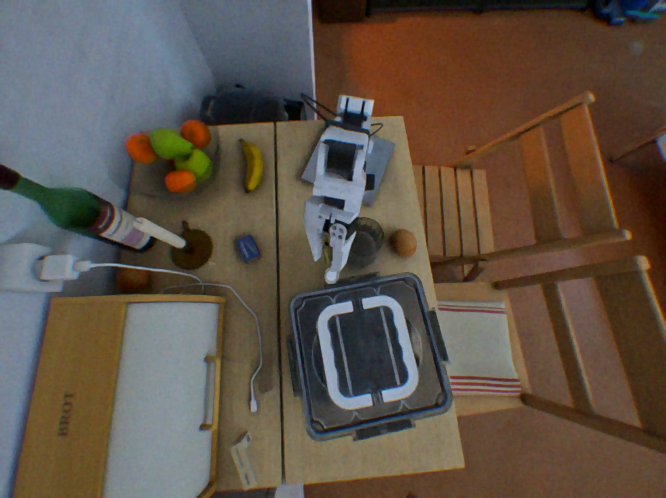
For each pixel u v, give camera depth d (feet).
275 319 1.838
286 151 2.207
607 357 4.044
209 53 3.724
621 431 1.760
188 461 1.383
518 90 5.455
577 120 2.206
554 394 3.897
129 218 1.695
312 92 3.681
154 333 1.411
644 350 1.654
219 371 1.542
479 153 2.970
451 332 2.707
